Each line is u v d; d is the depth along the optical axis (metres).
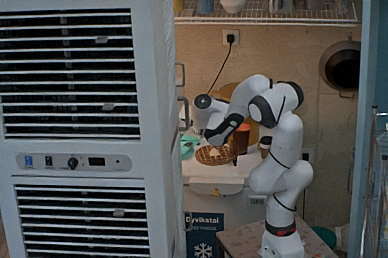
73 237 3.121
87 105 2.807
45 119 2.822
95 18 2.645
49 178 2.810
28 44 2.712
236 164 3.537
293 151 2.830
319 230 4.290
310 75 4.056
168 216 2.886
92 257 3.008
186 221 3.620
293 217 3.070
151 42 2.489
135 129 2.802
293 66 4.045
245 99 2.879
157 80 2.570
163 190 2.771
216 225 3.609
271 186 2.944
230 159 3.556
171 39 2.880
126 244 2.933
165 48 2.714
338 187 4.377
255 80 2.831
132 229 2.878
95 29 2.661
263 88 2.823
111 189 2.815
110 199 2.829
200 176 3.484
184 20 3.952
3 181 2.843
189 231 3.646
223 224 3.601
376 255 2.408
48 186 2.856
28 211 2.941
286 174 2.951
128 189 2.809
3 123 2.728
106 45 2.553
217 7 3.937
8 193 2.868
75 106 2.751
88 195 2.864
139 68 2.541
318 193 4.415
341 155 4.271
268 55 4.033
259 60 4.055
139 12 2.441
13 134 2.739
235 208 3.549
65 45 2.598
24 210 3.052
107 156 2.724
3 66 2.741
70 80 2.621
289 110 2.797
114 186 2.789
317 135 4.232
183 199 3.291
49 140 2.734
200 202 3.558
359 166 3.237
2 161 2.799
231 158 3.561
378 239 2.377
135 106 2.754
